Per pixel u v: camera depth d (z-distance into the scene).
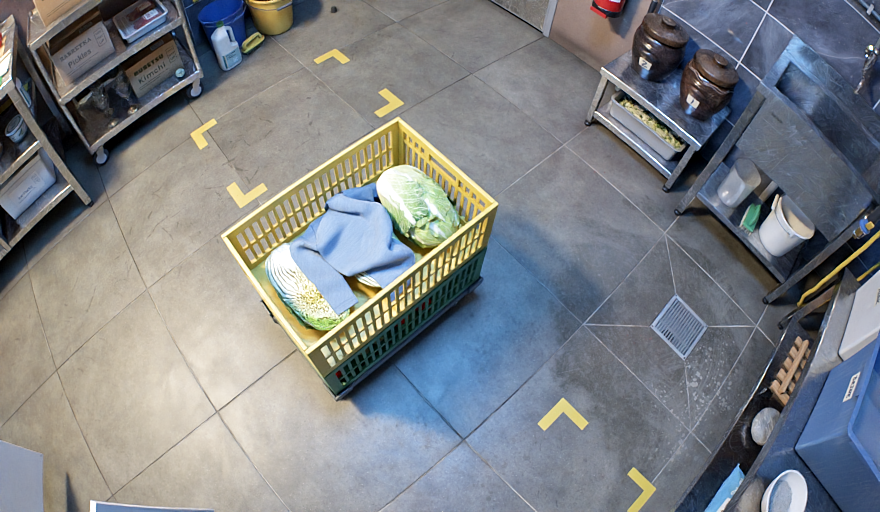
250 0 2.169
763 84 1.267
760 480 0.974
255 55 2.310
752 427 1.378
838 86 1.309
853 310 1.220
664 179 2.076
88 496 1.206
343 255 1.271
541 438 1.505
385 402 1.533
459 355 1.629
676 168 1.904
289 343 1.601
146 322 1.576
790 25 1.363
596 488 1.425
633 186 2.037
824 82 1.359
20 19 1.293
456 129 2.110
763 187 1.958
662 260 1.866
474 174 1.996
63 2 1.235
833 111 1.342
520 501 1.398
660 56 1.706
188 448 1.377
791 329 1.603
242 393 1.498
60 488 1.187
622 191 2.017
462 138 2.087
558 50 2.465
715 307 1.778
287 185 1.914
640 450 1.491
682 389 1.606
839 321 1.220
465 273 1.466
